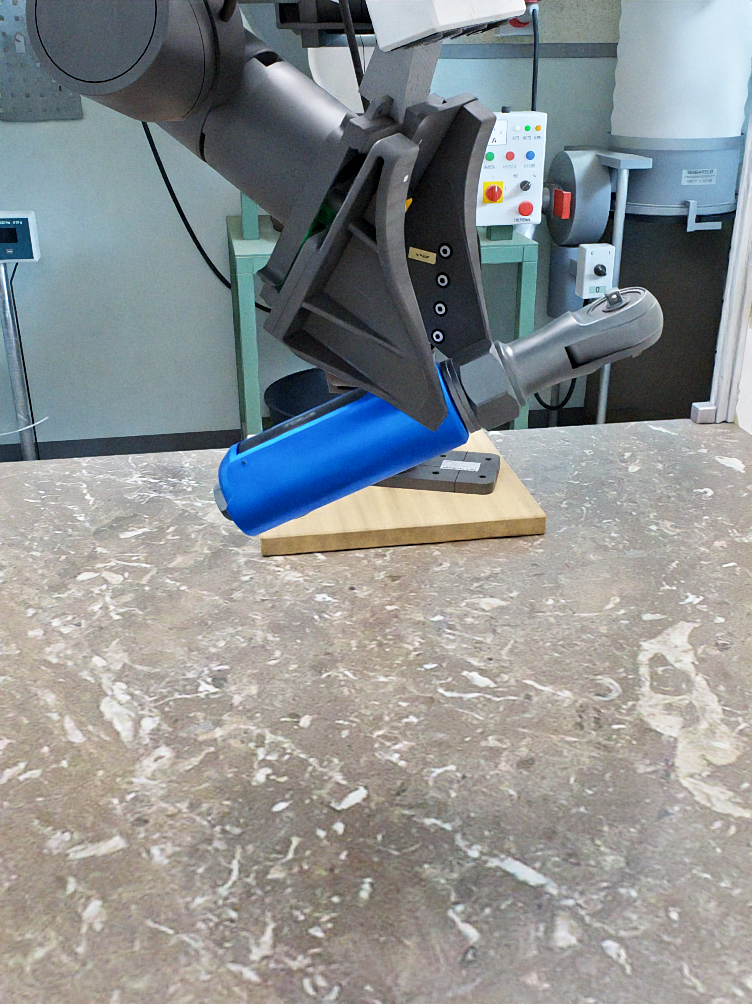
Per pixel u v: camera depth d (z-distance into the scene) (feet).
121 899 1.483
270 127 1.358
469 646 2.107
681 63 8.577
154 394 10.419
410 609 2.249
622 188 8.750
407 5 1.133
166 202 9.673
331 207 1.359
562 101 9.940
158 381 10.371
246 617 2.222
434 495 2.687
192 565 2.450
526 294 8.381
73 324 9.987
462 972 1.362
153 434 10.593
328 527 2.509
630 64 8.870
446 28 1.154
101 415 10.412
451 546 2.535
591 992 1.332
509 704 1.919
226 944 1.407
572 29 9.683
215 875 1.525
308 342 1.422
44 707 1.920
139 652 2.094
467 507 2.614
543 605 2.262
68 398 10.279
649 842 1.583
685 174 8.908
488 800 1.673
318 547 2.500
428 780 1.720
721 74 8.607
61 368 10.143
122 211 9.637
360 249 1.338
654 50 8.631
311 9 2.135
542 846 1.576
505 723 1.865
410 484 2.721
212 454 3.130
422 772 1.739
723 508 2.736
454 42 9.543
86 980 1.354
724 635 2.142
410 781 1.718
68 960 1.384
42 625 2.196
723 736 1.826
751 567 2.423
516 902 1.473
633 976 1.355
